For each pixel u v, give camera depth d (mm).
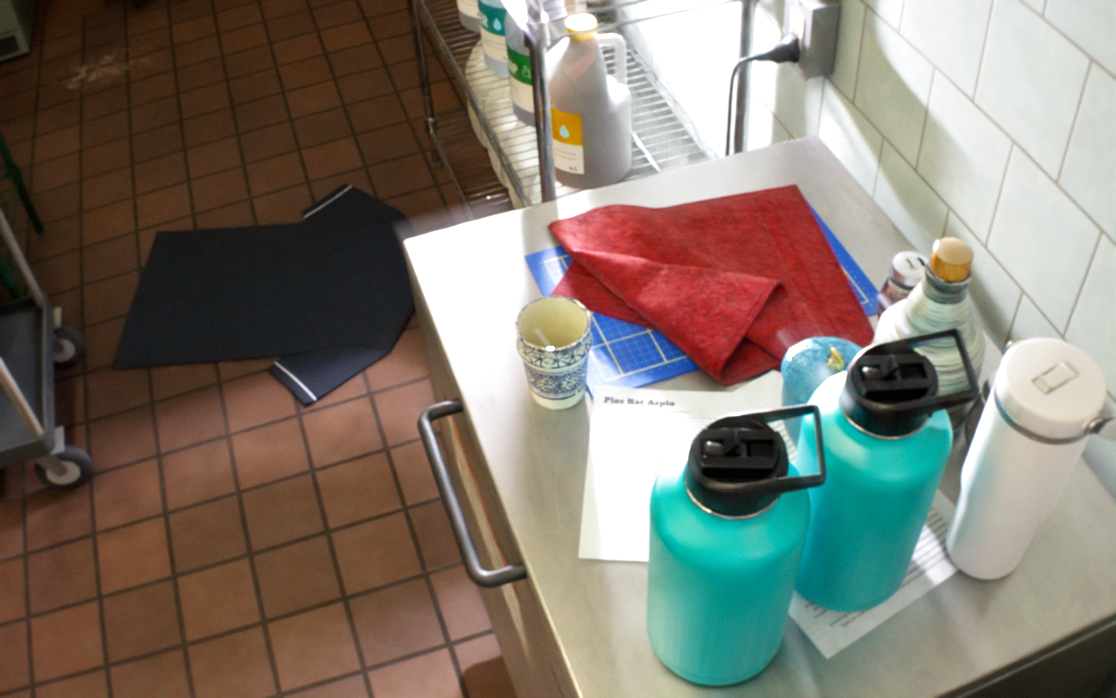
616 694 925
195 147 3053
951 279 964
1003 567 946
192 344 2499
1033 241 1123
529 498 1072
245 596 2037
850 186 1365
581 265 1283
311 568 2074
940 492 1042
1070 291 1083
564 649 958
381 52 3323
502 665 1913
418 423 1158
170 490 2220
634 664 944
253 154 3004
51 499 2219
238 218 2813
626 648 955
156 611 2022
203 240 2751
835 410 841
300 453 2268
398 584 2040
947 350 1005
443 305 1263
